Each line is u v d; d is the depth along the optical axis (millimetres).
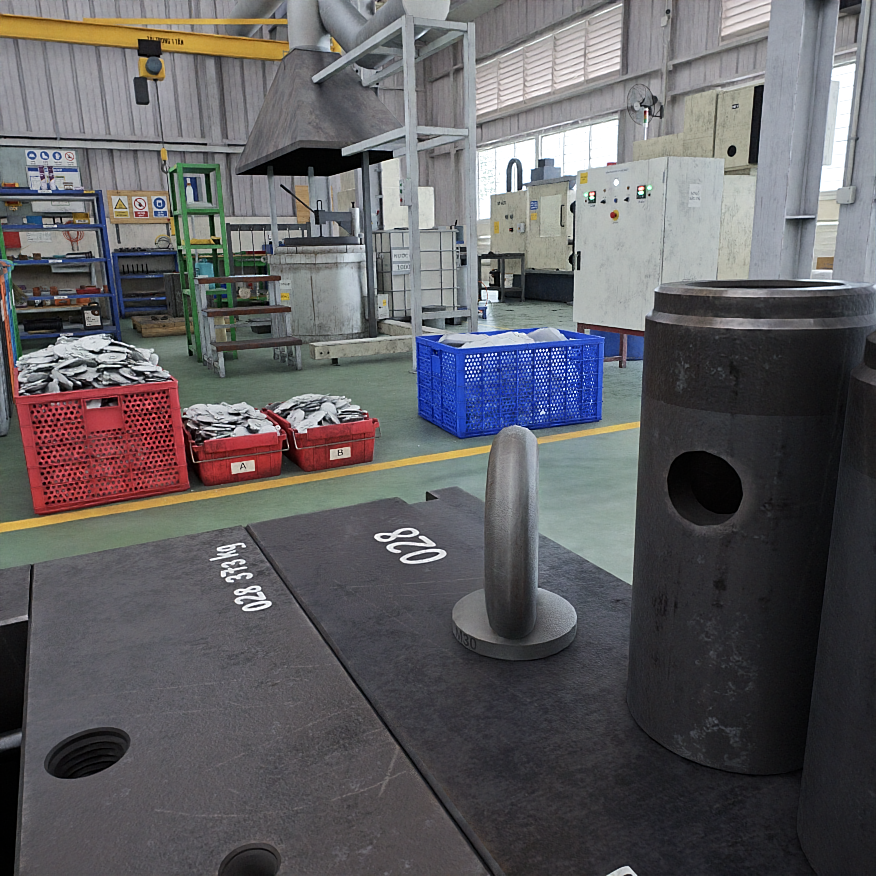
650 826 258
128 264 11016
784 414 244
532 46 16174
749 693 271
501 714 321
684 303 257
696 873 238
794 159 3933
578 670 353
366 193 7243
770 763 278
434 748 301
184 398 4877
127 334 8742
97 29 8708
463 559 480
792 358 239
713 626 270
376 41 5465
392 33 5236
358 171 10649
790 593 260
